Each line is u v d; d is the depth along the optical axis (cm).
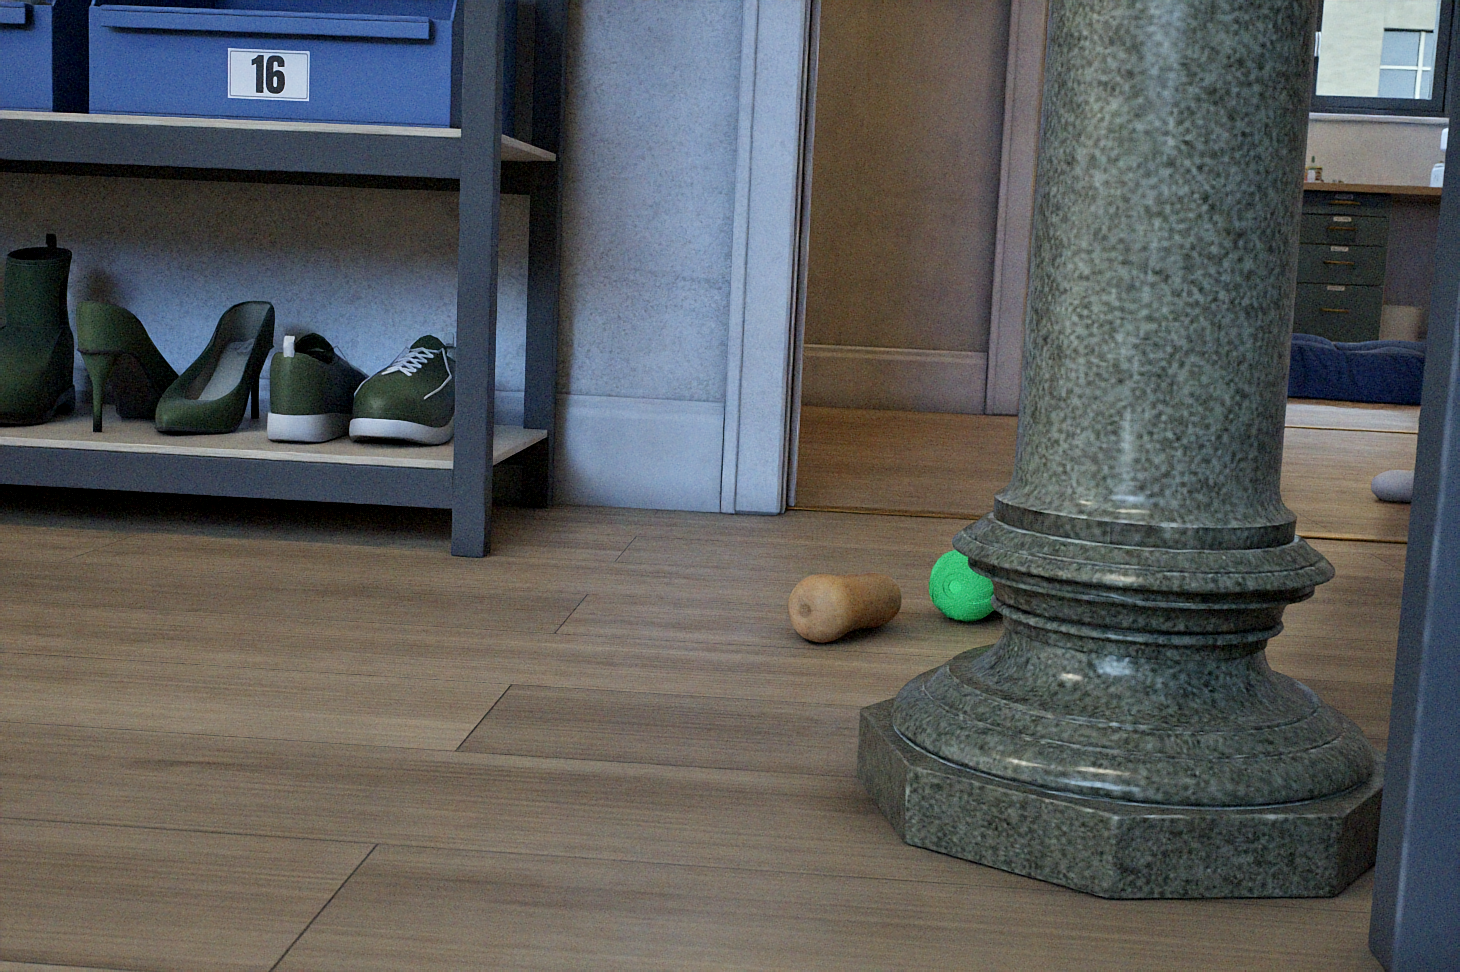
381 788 102.4
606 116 217.5
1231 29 91.6
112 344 189.9
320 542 185.8
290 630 143.0
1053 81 97.6
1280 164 94.0
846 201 391.9
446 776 105.3
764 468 219.8
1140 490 94.9
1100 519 94.8
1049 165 97.9
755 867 91.9
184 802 98.3
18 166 219.9
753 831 97.7
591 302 220.7
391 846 92.6
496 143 175.9
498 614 153.0
